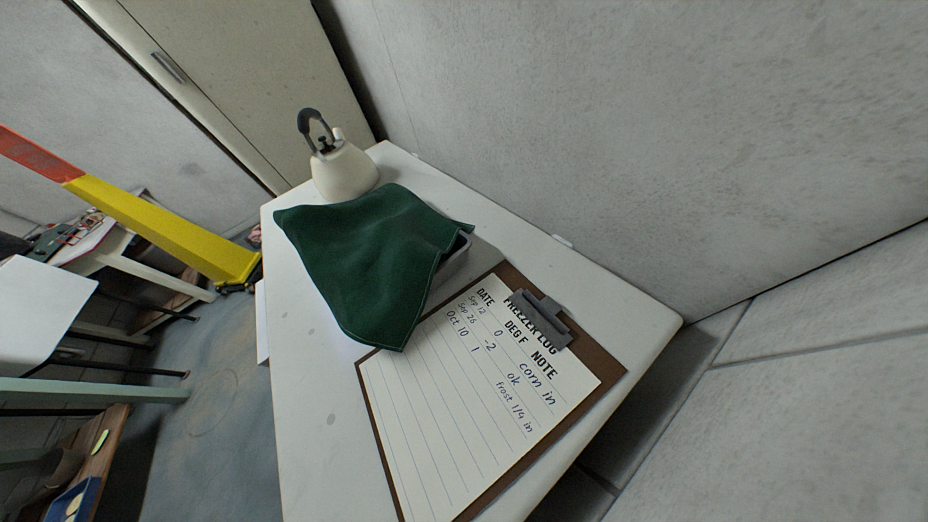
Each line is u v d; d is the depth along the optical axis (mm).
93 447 952
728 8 184
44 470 853
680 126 255
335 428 272
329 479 241
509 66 387
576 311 298
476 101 507
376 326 285
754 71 193
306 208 361
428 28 487
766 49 181
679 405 253
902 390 109
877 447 101
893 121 156
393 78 761
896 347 124
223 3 635
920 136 151
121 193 1149
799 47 169
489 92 460
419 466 228
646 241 375
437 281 347
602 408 230
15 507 789
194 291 1640
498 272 360
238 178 2119
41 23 1170
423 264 303
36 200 1488
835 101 170
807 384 150
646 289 433
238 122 804
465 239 352
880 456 98
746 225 258
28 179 1422
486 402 252
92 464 904
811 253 228
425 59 561
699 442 186
